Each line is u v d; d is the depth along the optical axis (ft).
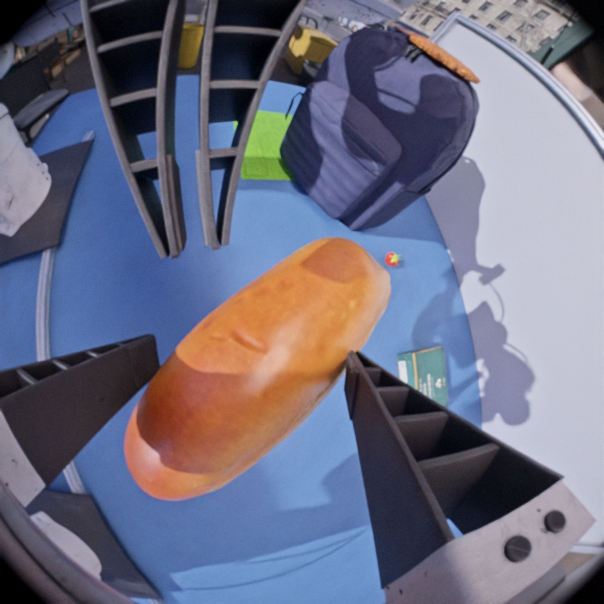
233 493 0.920
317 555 0.924
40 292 0.688
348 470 1.191
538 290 1.301
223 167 0.169
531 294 1.370
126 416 0.830
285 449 1.100
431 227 2.158
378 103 0.868
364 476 0.165
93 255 0.927
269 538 0.883
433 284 1.907
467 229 1.905
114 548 0.432
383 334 1.534
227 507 0.878
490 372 1.796
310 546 0.938
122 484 0.691
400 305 1.665
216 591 0.582
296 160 1.359
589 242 0.773
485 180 1.572
